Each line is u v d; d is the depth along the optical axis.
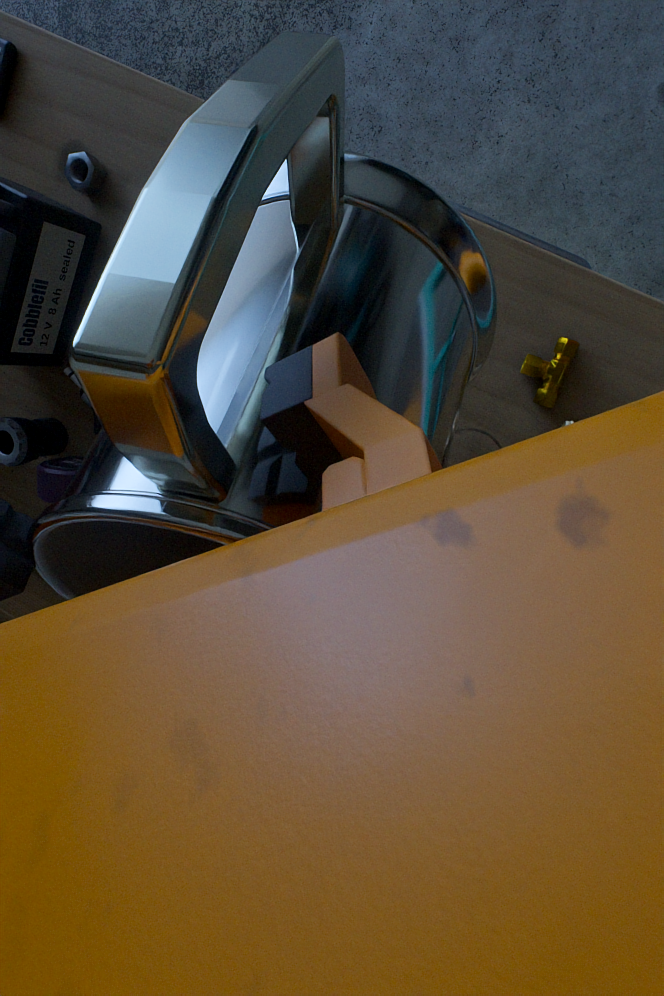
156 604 0.055
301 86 0.091
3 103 0.525
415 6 1.118
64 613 0.063
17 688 0.057
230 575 0.053
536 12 1.062
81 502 0.095
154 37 1.277
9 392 0.594
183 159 0.075
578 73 1.062
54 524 0.099
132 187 0.510
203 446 0.079
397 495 0.051
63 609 0.064
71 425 0.579
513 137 1.112
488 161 1.133
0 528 0.120
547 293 0.430
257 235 0.138
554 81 1.075
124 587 0.061
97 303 0.066
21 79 0.521
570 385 0.437
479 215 0.510
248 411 0.103
